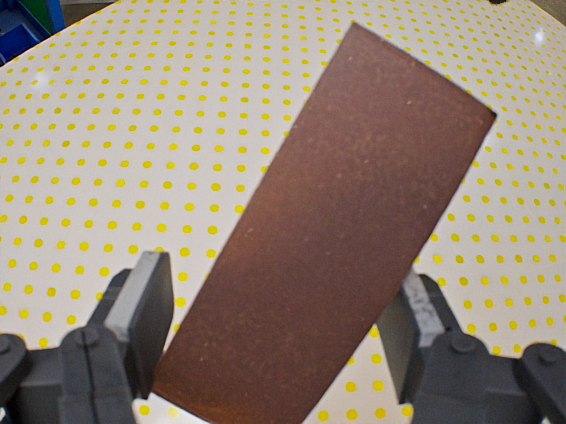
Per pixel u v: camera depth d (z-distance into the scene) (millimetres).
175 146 570
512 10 847
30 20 1103
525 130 653
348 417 419
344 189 100
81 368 78
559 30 841
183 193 536
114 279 117
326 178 100
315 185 100
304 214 101
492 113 97
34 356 86
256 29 707
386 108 98
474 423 62
